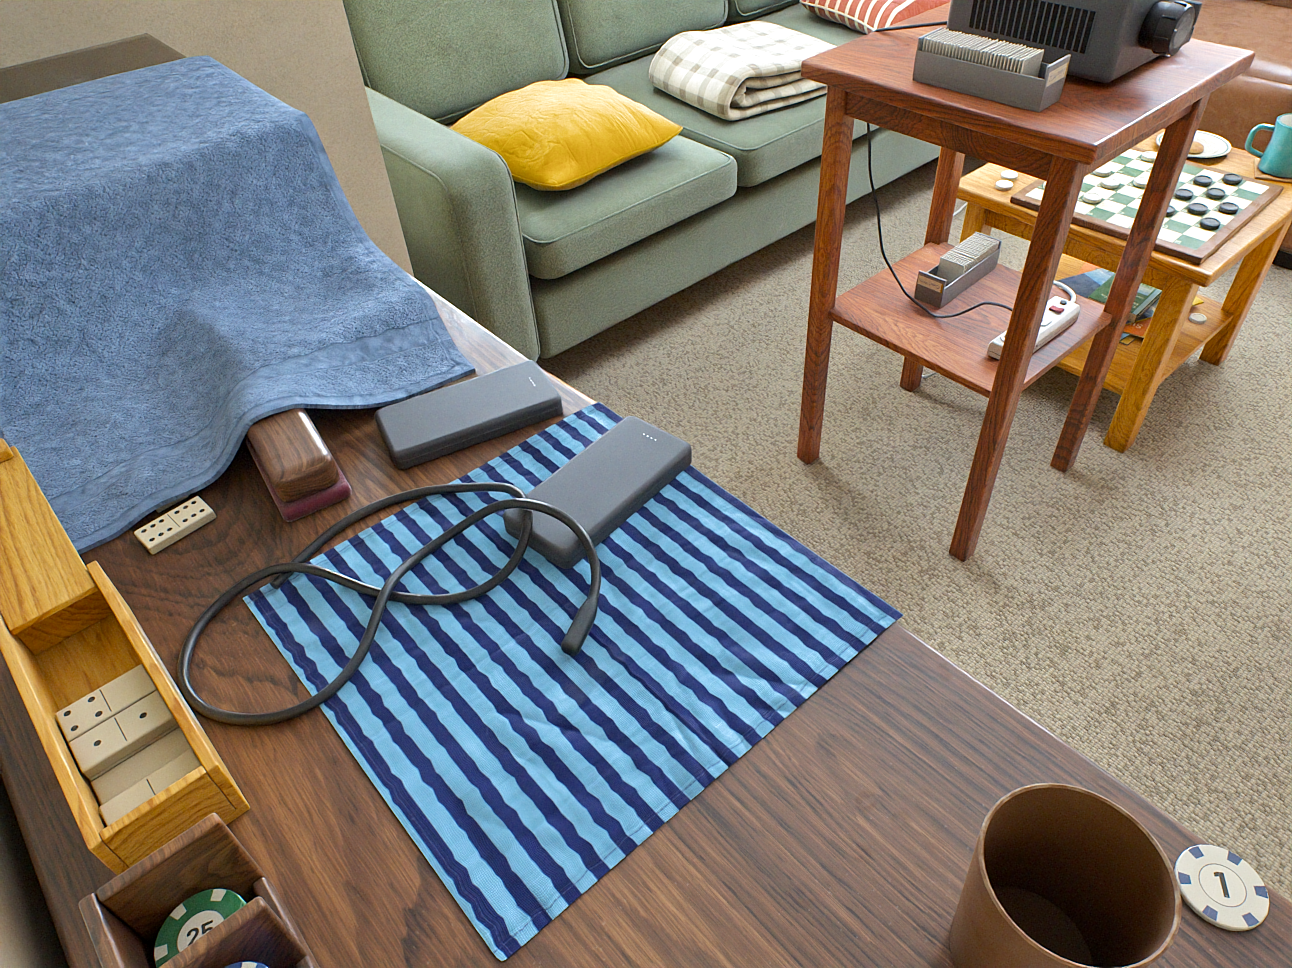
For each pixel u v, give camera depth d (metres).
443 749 0.486
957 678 0.504
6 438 0.698
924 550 1.645
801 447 1.818
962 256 1.596
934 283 1.557
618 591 0.561
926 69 1.211
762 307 2.273
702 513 0.607
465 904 0.424
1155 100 1.142
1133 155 1.796
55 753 0.444
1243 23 2.286
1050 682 1.427
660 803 0.457
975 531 1.570
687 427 1.938
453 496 0.633
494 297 1.698
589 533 0.577
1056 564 1.605
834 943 0.405
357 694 0.514
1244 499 1.700
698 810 0.454
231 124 0.811
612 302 1.946
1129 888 0.359
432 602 0.556
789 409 1.966
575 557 0.573
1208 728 1.354
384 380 0.721
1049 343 1.485
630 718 0.494
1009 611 1.534
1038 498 1.729
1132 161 1.777
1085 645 1.475
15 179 0.744
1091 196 1.661
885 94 1.236
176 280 0.779
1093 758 1.327
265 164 0.798
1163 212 1.408
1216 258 1.522
